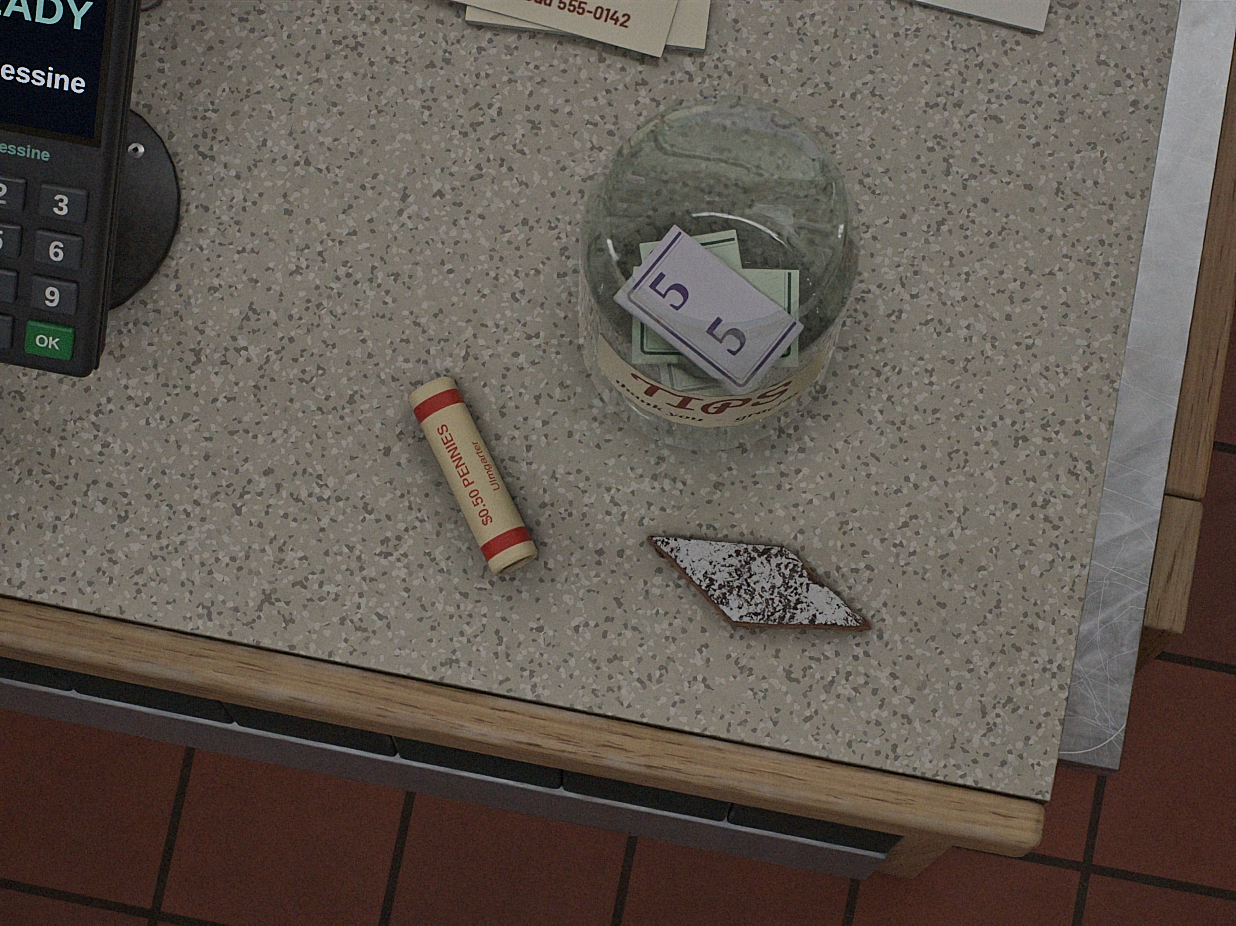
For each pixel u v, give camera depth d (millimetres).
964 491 1309
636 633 1295
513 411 1313
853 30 1348
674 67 1344
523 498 1306
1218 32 1384
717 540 1303
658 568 1301
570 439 1311
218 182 1332
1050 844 2180
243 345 1318
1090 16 1351
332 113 1339
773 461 1310
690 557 1292
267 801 2181
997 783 1284
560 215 1331
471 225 1329
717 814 1992
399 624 1295
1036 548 1304
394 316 1321
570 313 1322
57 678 1988
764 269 1303
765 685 1292
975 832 1282
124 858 2172
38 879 2168
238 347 1318
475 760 1965
